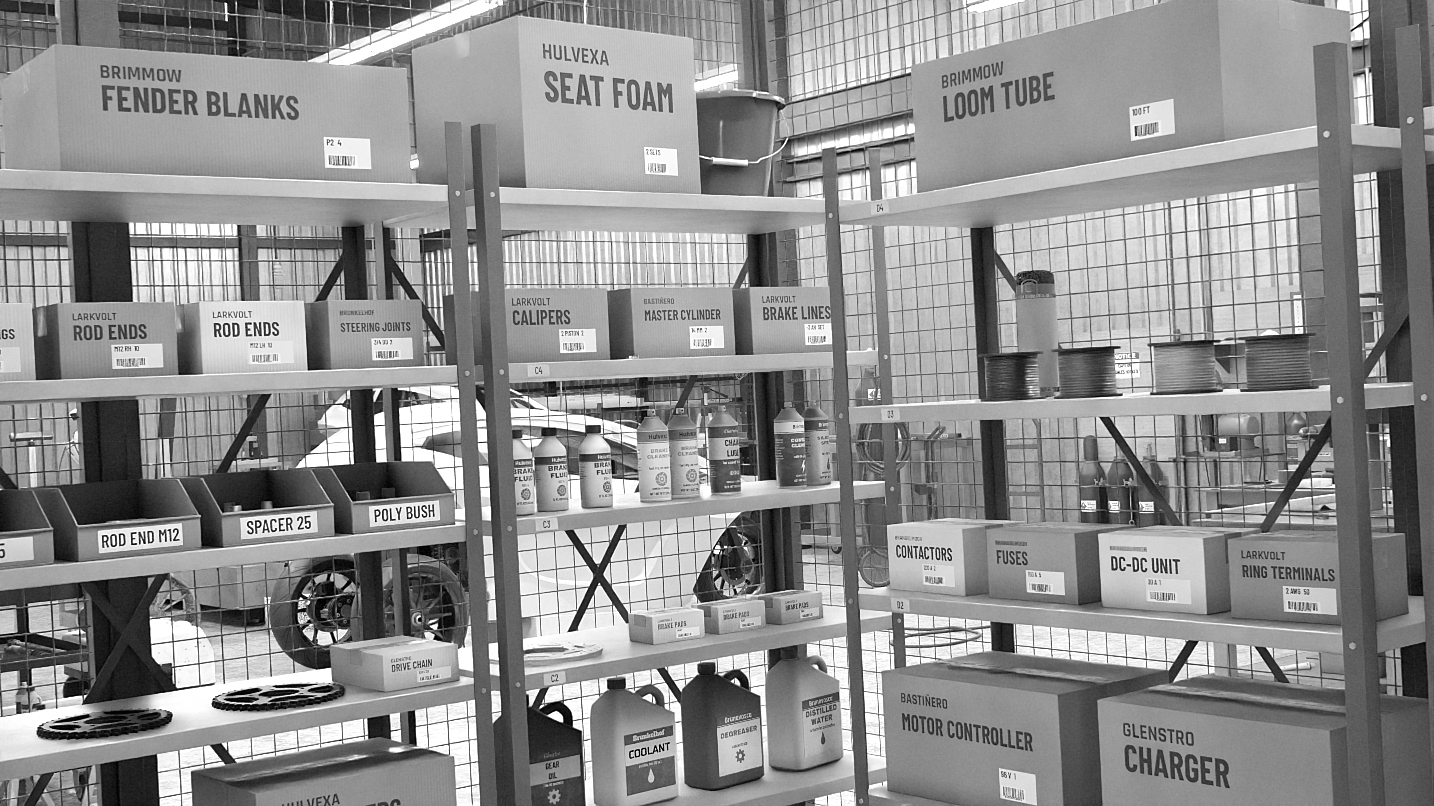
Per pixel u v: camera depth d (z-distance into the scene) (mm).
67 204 3078
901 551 3527
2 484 3254
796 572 4421
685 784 3926
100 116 2990
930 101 3357
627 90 3647
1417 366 2566
